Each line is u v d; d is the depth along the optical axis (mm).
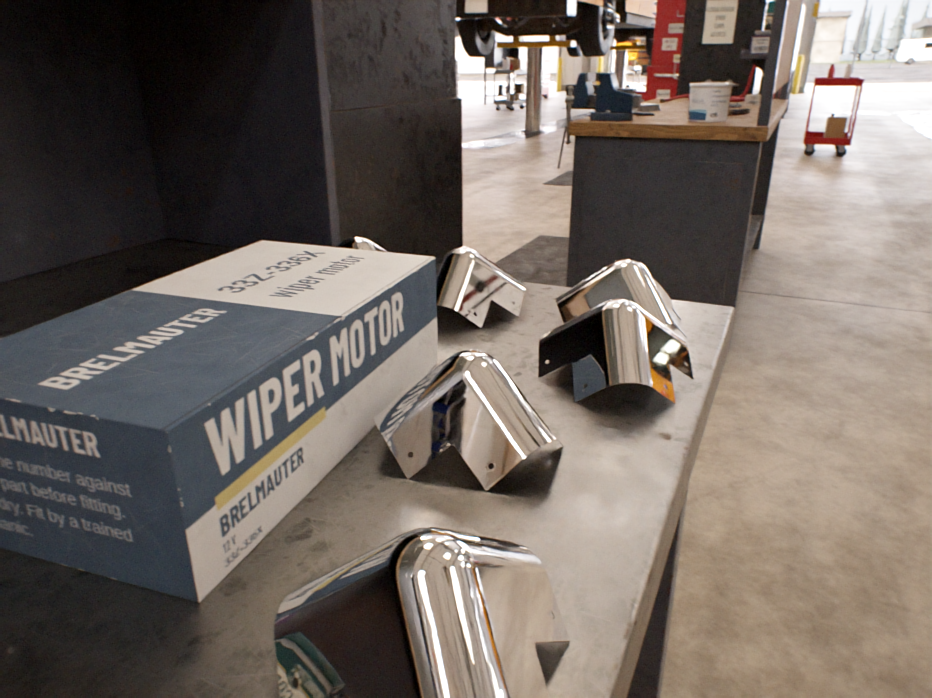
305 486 407
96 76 866
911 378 2648
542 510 395
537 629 287
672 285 2892
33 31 792
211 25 844
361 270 517
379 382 484
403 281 501
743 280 3820
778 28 2437
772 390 2557
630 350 510
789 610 1542
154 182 967
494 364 441
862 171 7377
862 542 1757
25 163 803
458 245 2232
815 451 2161
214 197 935
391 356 497
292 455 389
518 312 695
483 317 669
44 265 842
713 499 1927
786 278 3848
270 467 370
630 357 507
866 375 2675
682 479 438
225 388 331
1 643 308
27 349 376
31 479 337
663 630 814
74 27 832
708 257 2795
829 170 7459
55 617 322
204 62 866
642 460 444
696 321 679
